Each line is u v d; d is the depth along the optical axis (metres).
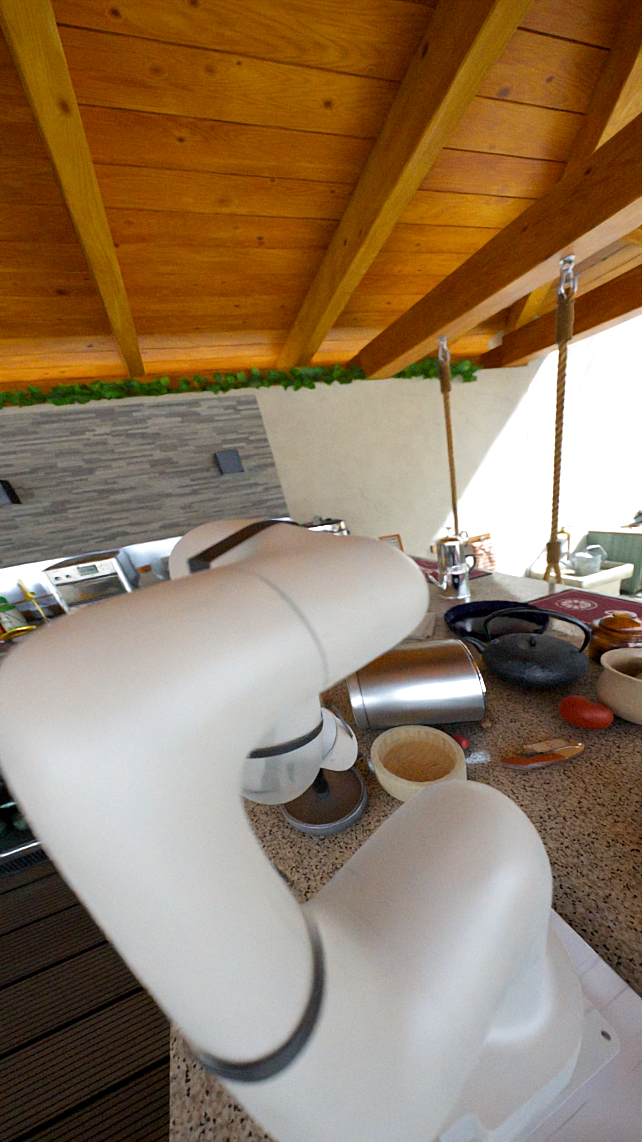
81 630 0.097
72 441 1.533
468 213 1.254
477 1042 0.130
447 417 1.534
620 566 2.590
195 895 0.086
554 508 1.256
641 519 2.739
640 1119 0.219
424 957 0.138
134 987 0.911
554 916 0.320
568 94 0.929
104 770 0.082
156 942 0.084
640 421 2.610
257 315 1.598
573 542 2.814
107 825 0.081
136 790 0.083
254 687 0.104
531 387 2.211
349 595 0.132
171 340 1.661
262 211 1.094
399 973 0.133
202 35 0.695
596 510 2.777
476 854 0.170
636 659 0.557
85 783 0.081
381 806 0.468
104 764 0.082
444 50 0.732
